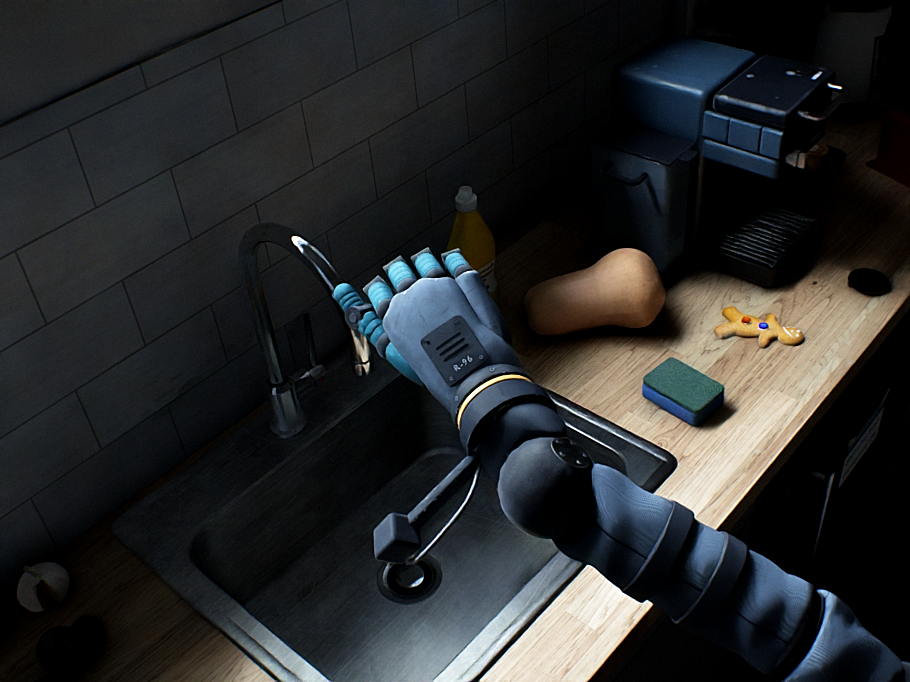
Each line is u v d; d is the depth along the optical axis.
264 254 1.311
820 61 1.896
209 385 1.326
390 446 1.483
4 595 1.191
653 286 1.410
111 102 1.057
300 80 1.242
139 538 1.241
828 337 1.432
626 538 0.586
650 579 0.583
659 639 1.324
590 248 1.602
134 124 1.088
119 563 1.216
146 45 1.071
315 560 1.410
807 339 1.432
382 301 0.710
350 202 1.396
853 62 1.853
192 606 1.158
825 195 1.716
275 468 1.318
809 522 1.559
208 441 1.365
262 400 1.416
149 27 1.065
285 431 1.357
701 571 0.580
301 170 1.303
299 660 1.090
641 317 1.421
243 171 1.230
